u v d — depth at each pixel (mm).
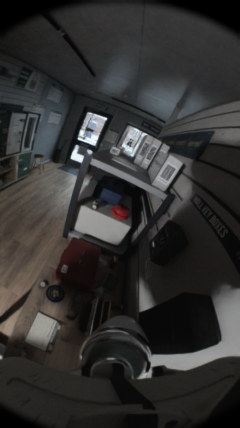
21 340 253
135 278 617
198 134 513
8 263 1085
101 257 772
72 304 481
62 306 453
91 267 590
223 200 292
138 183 536
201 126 515
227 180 291
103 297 575
